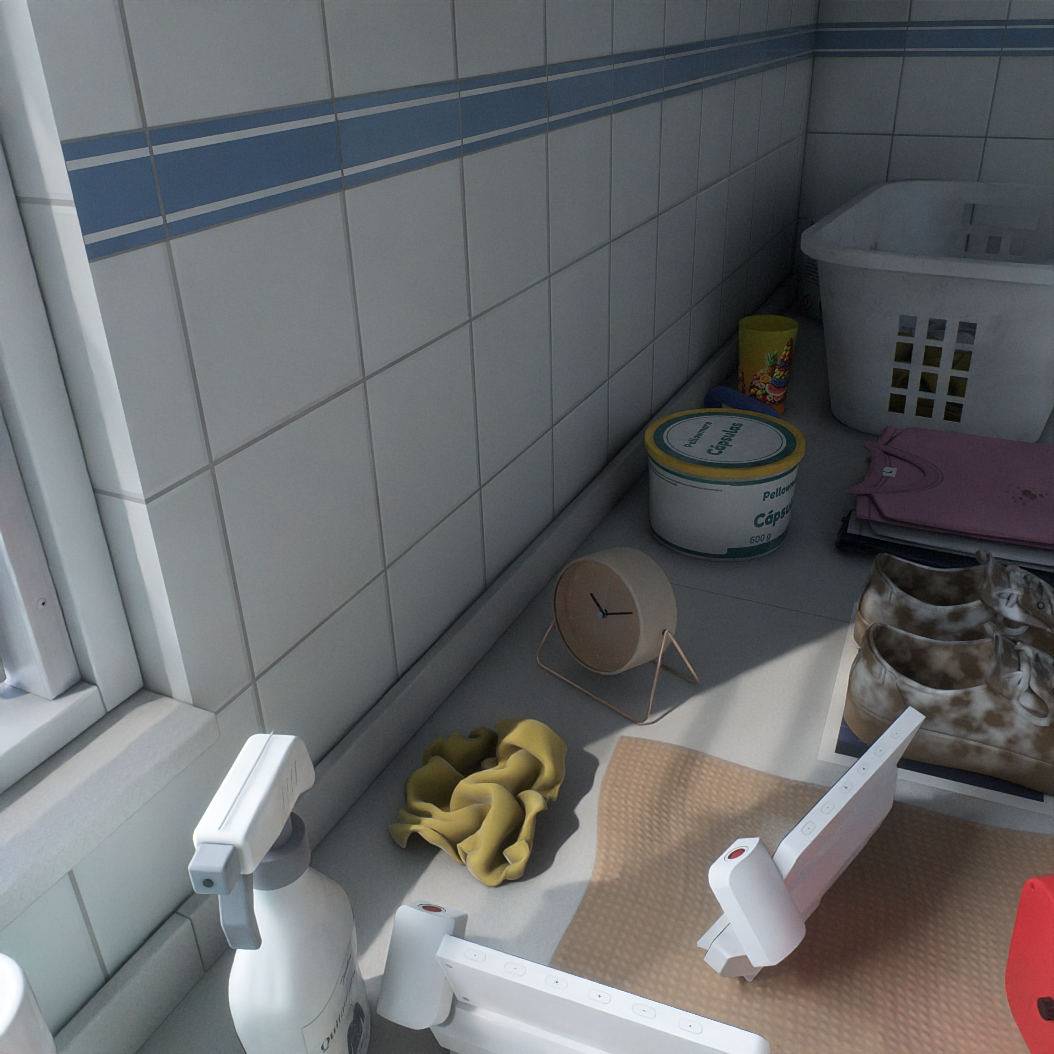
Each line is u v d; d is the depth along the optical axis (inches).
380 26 24.12
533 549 37.81
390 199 25.84
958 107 65.01
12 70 16.58
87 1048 20.60
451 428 31.10
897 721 24.85
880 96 66.73
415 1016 19.80
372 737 28.95
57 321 18.84
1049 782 28.05
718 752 30.30
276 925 18.26
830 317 49.99
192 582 21.76
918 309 46.57
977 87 64.06
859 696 29.94
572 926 24.72
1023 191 59.94
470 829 26.84
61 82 16.64
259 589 23.92
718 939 22.22
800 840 21.52
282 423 23.55
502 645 35.63
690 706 32.30
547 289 35.63
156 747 21.11
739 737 30.89
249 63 20.43
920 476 41.90
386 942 24.49
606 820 27.88
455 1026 20.63
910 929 24.40
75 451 19.96
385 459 27.95
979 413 47.97
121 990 21.27
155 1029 22.48
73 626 21.11
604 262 40.09
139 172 18.40
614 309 42.10
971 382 47.28
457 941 19.40
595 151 37.22
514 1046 20.10
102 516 20.92
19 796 19.89
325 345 24.49
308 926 18.54
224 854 15.70
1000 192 60.56
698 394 54.44
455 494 32.16
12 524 19.49
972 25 62.70
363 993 21.43
